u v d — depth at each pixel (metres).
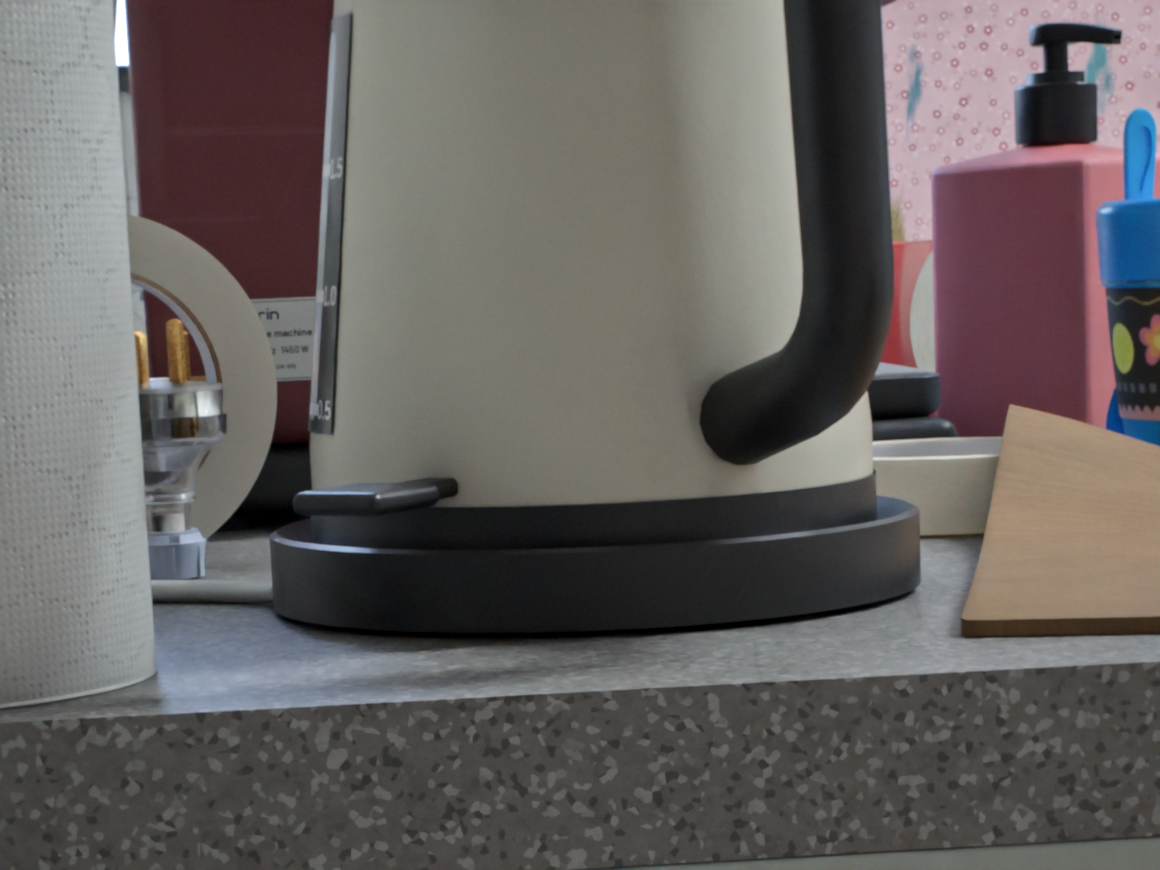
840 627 0.746
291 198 1.072
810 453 0.774
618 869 0.662
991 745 0.664
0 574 0.661
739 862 0.664
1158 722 0.666
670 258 0.750
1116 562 0.829
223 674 0.708
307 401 1.085
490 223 0.750
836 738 0.661
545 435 0.750
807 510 0.774
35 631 0.668
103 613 0.683
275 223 1.073
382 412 0.771
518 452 0.752
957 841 0.667
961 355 1.236
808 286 0.706
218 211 1.071
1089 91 1.218
